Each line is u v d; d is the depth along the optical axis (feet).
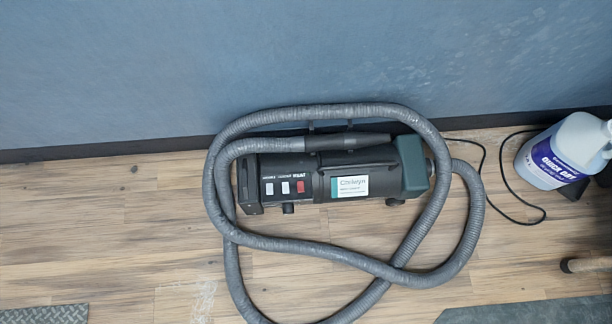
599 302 3.453
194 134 3.601
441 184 3.357
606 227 3.695
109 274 3.548
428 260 3.595
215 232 3.670
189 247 3.626
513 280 3.541
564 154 3.199
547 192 3.802
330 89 2.972
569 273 3.531
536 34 2.488
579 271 3.377
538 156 3.473
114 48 2.272
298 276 3.547
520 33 2.462
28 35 2.104
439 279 3.372
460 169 3.485
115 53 2.319
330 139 3.197
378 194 3.336
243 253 3.610
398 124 3.745
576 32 2.504
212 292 3.501
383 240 3.652
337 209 3.743
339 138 3.193
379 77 2.856
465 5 2.157
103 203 3.755
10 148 3.569
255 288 3.513
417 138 3.314
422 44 2.490
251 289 3.510
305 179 3.168
